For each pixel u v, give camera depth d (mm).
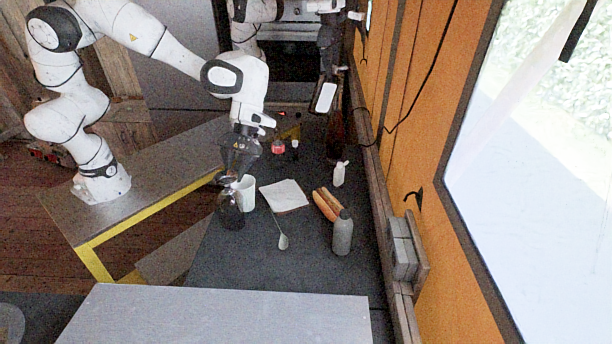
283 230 921
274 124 827
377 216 903
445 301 612
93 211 1073
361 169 1178
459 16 595
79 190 1152
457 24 603
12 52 3143
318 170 1172
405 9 996
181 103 2030
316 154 1263
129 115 2369
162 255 1576
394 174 1070
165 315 600
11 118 2949
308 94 1945
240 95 797
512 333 399
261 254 849
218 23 1775
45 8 682
